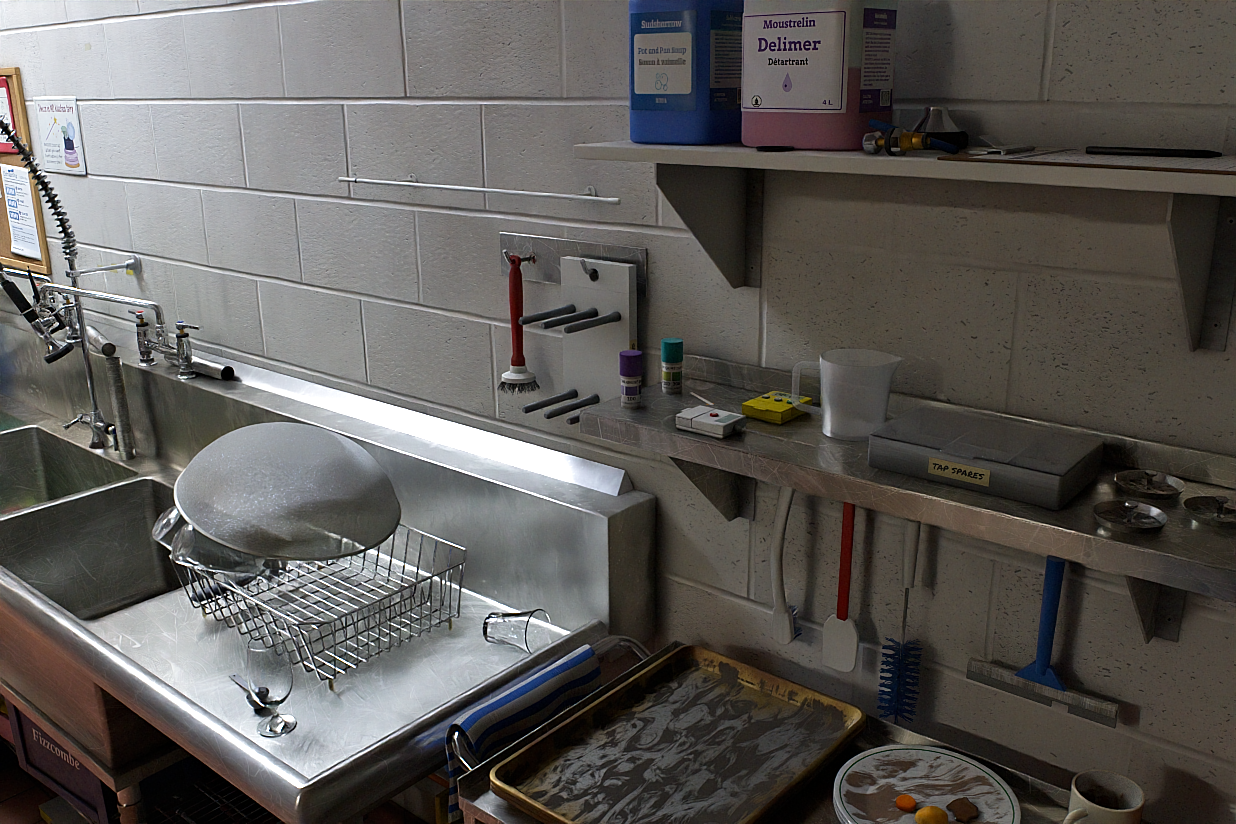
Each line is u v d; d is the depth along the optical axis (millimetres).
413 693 1733
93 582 2637
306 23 2194
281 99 2310
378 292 2250
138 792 2084
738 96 1465
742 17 1439
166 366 2767
